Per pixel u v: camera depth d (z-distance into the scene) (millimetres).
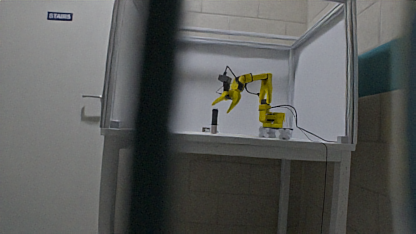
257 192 1528
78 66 1511
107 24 1542
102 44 1530
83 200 1452
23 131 1461
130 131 64
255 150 800
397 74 90
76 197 1450
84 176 1463
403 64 82
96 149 1480
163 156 64
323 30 1098
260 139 793
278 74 1450
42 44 1508
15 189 1433
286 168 1359
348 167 815
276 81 1446
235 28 1600
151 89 65
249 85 1434
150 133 64
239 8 1612
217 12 1602
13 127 1459
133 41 66
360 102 1024
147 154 64
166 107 65
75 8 1538
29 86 1483
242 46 1440
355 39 841
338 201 804
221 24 1597
